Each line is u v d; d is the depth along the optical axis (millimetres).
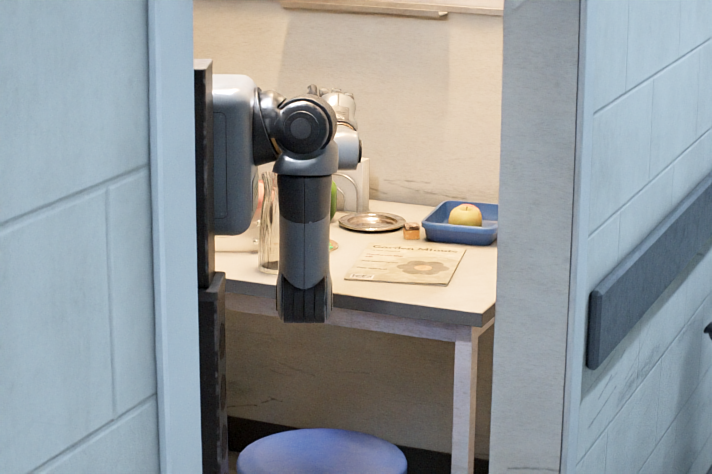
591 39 2525
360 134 4021
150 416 1420
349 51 3979
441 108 3920
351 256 3552
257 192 2760
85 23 1256
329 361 4209
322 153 2689
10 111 1179
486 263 3506
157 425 1433
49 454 1277
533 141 2570
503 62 2558
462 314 3202
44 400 1263
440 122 3929
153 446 1430
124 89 1321
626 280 2867
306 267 2739
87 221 1293
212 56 4132
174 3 1353
